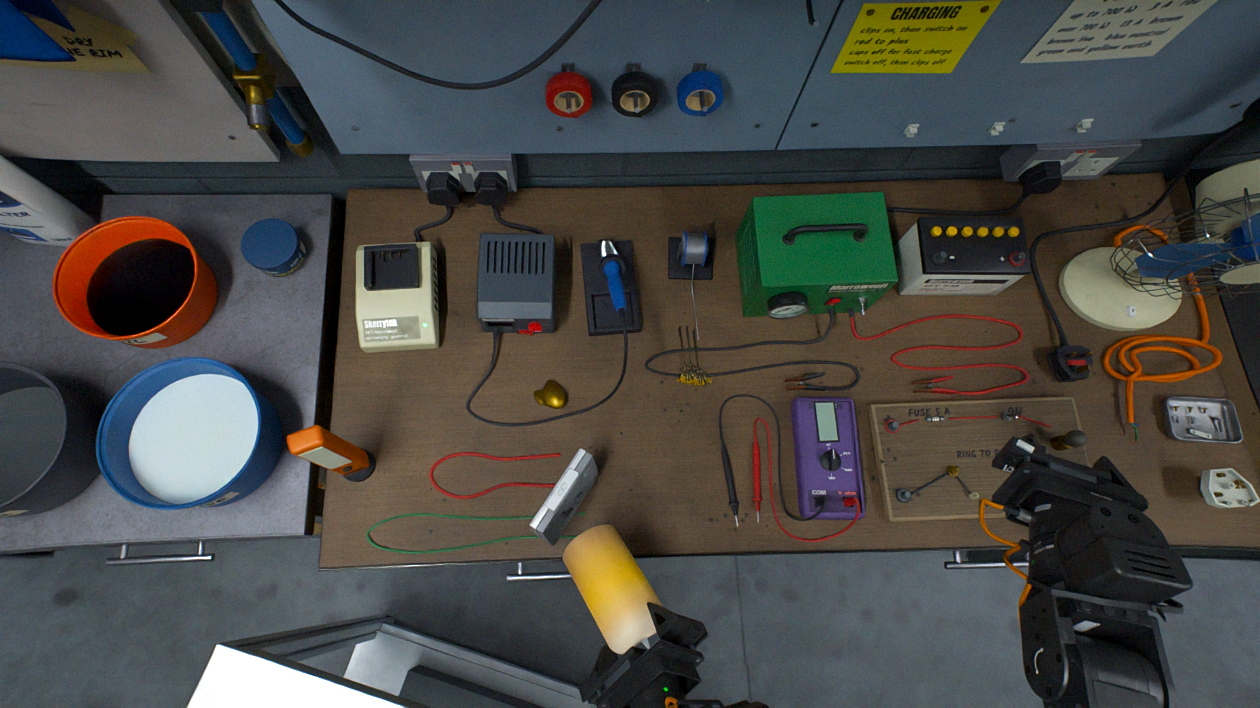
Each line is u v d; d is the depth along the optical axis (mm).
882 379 1089
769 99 943
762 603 1856
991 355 1105
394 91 904
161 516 1020
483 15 789
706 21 808
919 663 1829
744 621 1842
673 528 1017
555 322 1098
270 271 1101
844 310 1101
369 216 1137
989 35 850
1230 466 1068
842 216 1023
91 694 1757
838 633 1842
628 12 791
